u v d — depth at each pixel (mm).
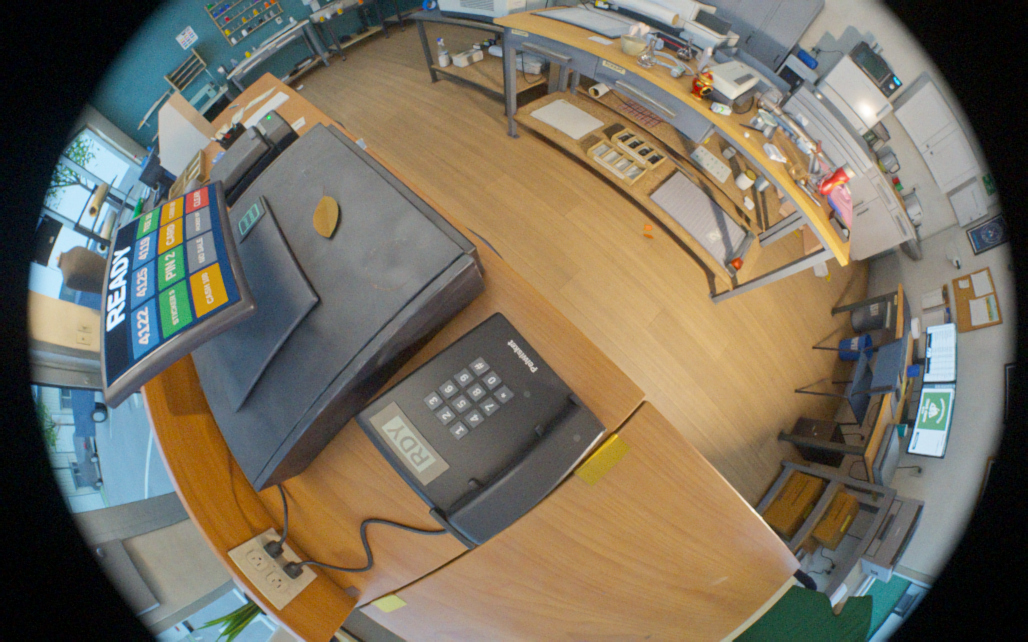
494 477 248
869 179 836
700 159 1332
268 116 267
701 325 1348
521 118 1356
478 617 249
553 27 669
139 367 64
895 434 426
